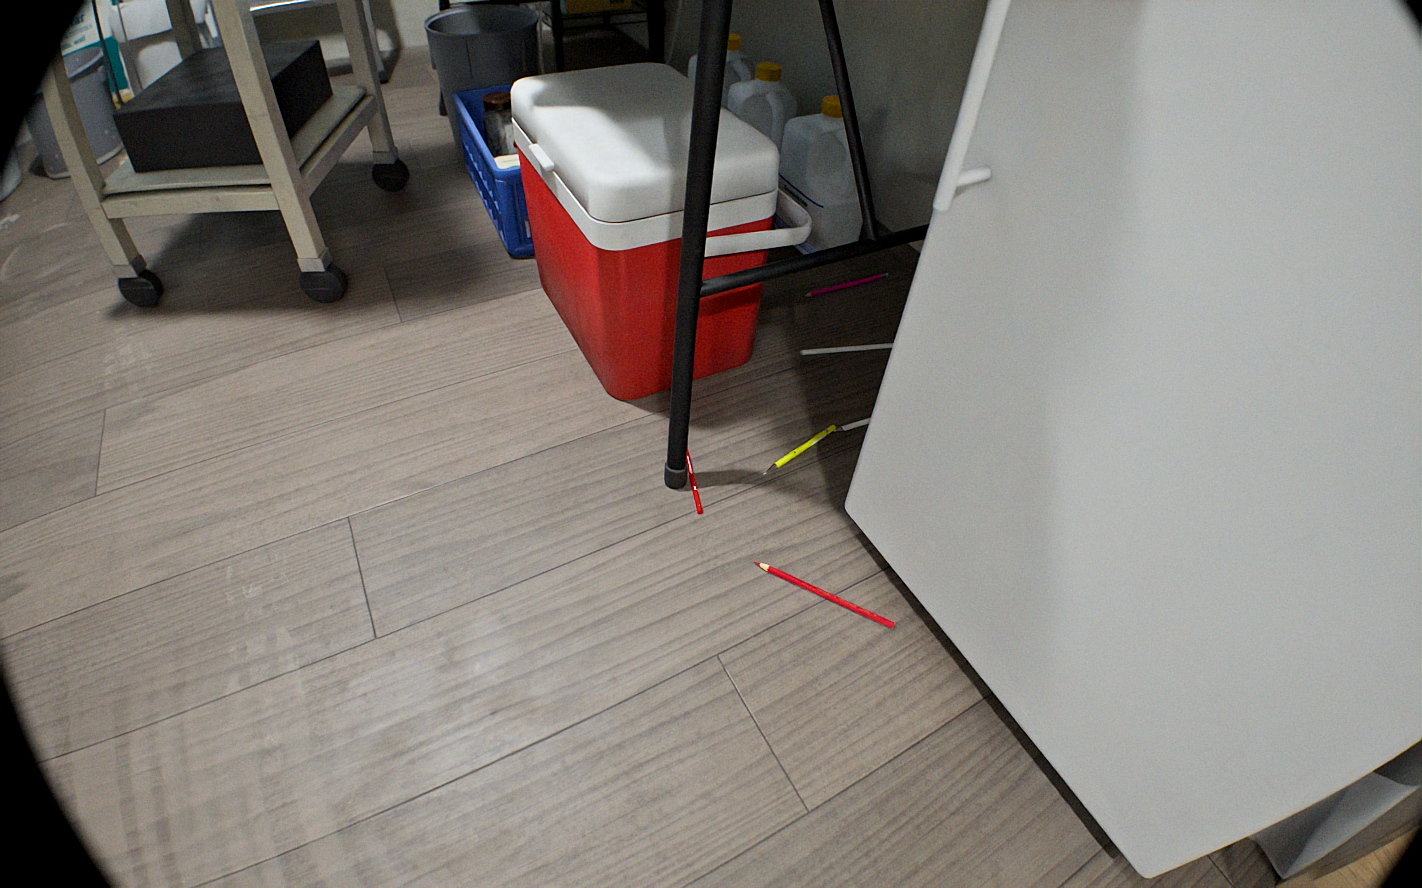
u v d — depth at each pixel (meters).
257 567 0.738
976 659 0.672
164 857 0.516
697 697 0.686
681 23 1.854
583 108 0.866
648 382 0.967
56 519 0.744
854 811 0.620
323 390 0.943
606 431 0.933
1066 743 0.588
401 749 0.621
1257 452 0.367
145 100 0.893
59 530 0.734
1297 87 0.290
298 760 0.600
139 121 0.877
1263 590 0.386
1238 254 0.344
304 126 1.059
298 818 0.564
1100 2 0.361
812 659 0.725
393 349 1.015
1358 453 0.317
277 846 0.545
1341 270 0.300
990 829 0.614
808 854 0.591
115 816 0.529
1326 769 0.371
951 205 0.517
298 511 0.797
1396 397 0.293
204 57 1.024
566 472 0.877
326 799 0.580
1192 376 0.390
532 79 0.930
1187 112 0.342
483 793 0.602
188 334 1.003
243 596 0.711
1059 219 0.438
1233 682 0.420
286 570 0.740
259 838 0.547
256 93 0.825
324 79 1.118
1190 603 0.436
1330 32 0.266
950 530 0.645
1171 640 0.458
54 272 1.098
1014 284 0.488
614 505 0.846
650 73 0.976
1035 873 0.588
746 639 0.735
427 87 1.762
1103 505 0.479
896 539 0.733
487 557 0.779
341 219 1.264
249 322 1.034
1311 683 0.370
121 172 0.933
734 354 1.022
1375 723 0.337
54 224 1.214
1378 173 0.271
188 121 0.892
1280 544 0.369
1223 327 0.364
